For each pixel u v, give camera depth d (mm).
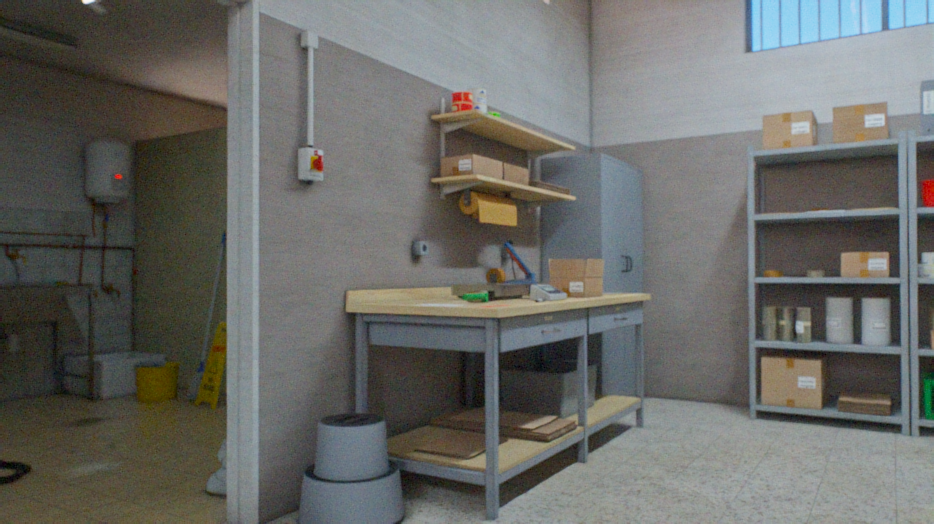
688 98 5266
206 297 5715
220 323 5237
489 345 2752
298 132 2884
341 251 3102
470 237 4053
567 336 3341
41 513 2828
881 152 4473
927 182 4137
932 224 4437
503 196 4403
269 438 2734
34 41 4801
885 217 4409
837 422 4490
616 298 3853
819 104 4790
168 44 5108
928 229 4448
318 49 2990
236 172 2709
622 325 4023
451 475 2844
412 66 3578
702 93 5211
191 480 3272
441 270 3789
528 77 4725
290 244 2839
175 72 5821
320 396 2979
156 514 2813
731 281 5086
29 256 5474
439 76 3791
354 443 2629
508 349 2827
